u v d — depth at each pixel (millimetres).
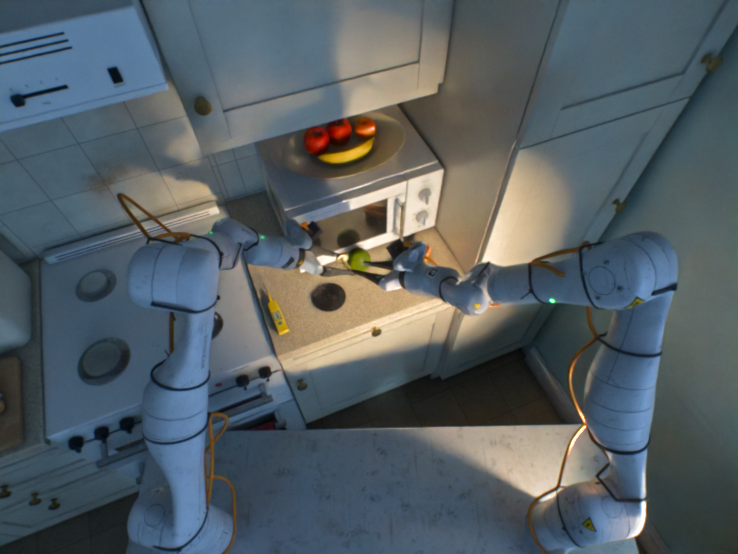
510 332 1882
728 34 905
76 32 618
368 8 923
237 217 1525
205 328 642
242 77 936
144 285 595
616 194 1262
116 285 1397
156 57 699
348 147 1308
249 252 989
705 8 834
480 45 943
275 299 1353
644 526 1733
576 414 1945
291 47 926
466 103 1069
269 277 1395
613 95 918
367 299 1350
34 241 1398
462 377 2171
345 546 988
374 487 1051
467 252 1332
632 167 1178
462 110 1096
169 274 596
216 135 1008
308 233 1070
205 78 900
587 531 726
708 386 1269
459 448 1096
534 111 865
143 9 782
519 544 986
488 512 1021
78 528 1843
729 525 1358
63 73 651
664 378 1416
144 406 664
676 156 1134
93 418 1178
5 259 1292
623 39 816
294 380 1521
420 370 1958
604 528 717
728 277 1109
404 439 1108
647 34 830
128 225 1489
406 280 1006
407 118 1419
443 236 1460
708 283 1166
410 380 1992
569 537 790
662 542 1678
